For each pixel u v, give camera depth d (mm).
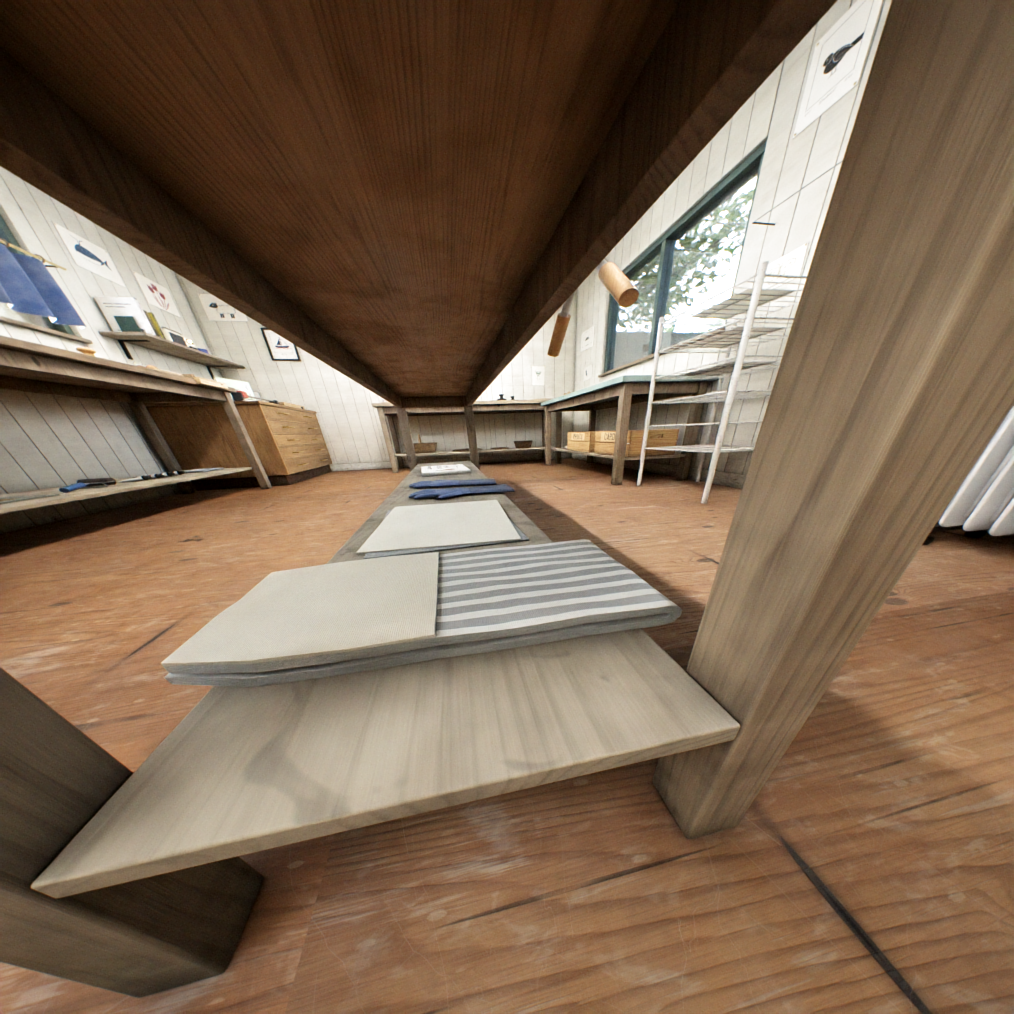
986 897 223
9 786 126
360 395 3151
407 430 1845
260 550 1000
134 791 158
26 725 133
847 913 219
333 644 226
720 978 195
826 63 1093
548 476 2391
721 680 194
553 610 261
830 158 1124
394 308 548
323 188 281
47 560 984
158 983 190
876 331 103
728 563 175
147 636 570
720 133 1490
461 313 582
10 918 132
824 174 1147
